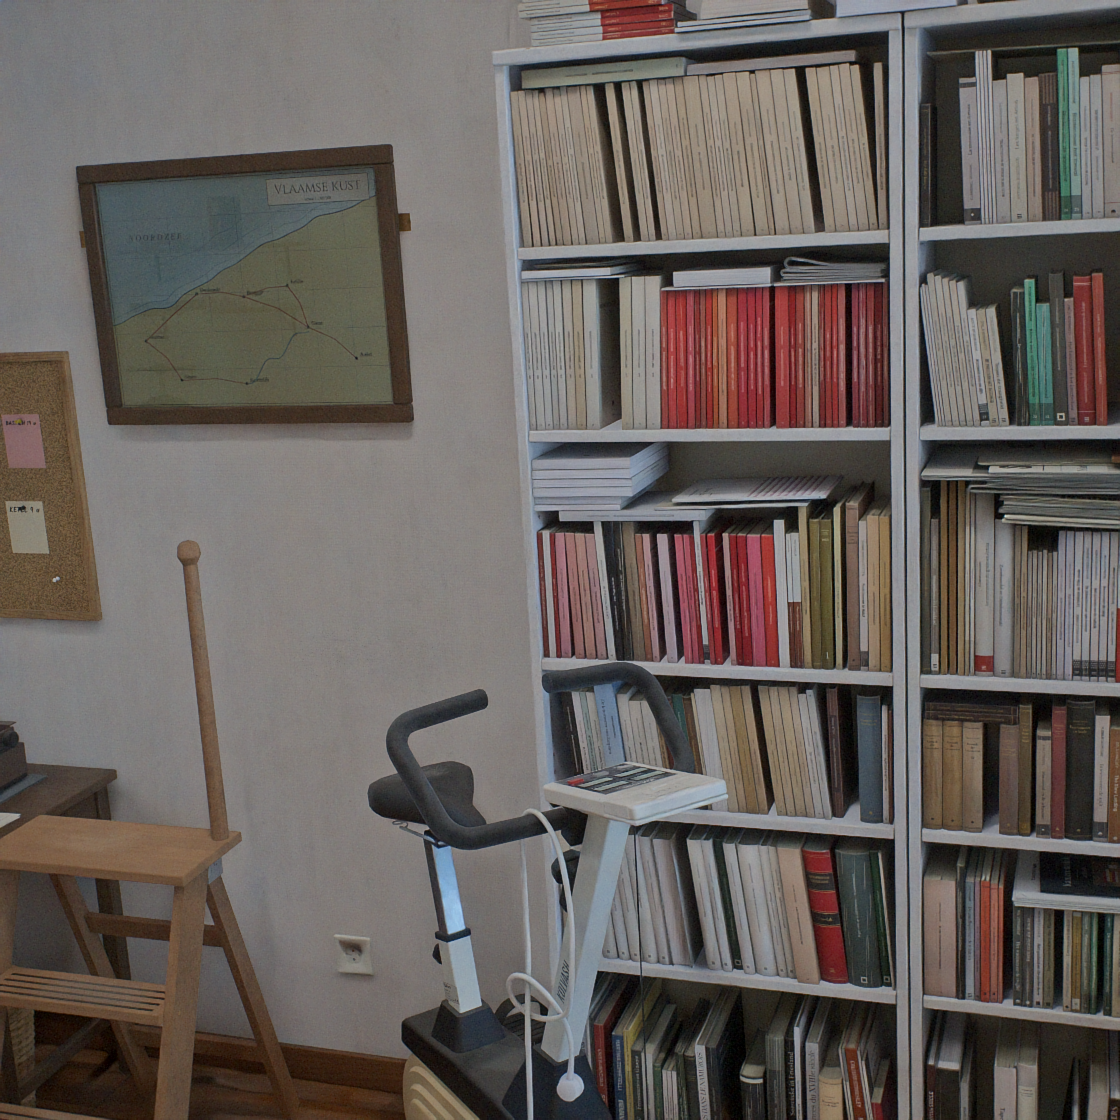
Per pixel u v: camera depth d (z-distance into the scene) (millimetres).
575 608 2526
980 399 2241
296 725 3096
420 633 2957
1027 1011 2425
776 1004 2861
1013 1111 2479
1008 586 2293
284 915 3212
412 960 3135
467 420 2824
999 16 2100
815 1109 2599
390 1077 3201
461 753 2989
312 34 2750
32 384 3096
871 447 2569
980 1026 2742
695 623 2466
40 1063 3080
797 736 2461
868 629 2385
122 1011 2679
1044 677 2304
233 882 3235
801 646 2416
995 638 2319
